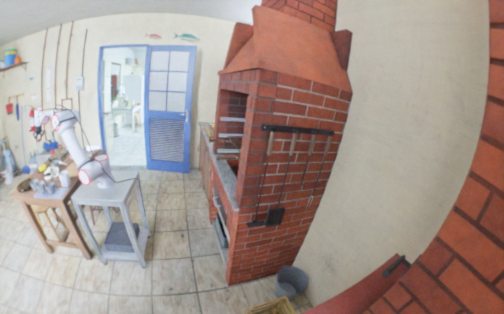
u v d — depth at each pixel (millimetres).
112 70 3951
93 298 831
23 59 1203
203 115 2960
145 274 1237
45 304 493
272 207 1056
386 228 719
